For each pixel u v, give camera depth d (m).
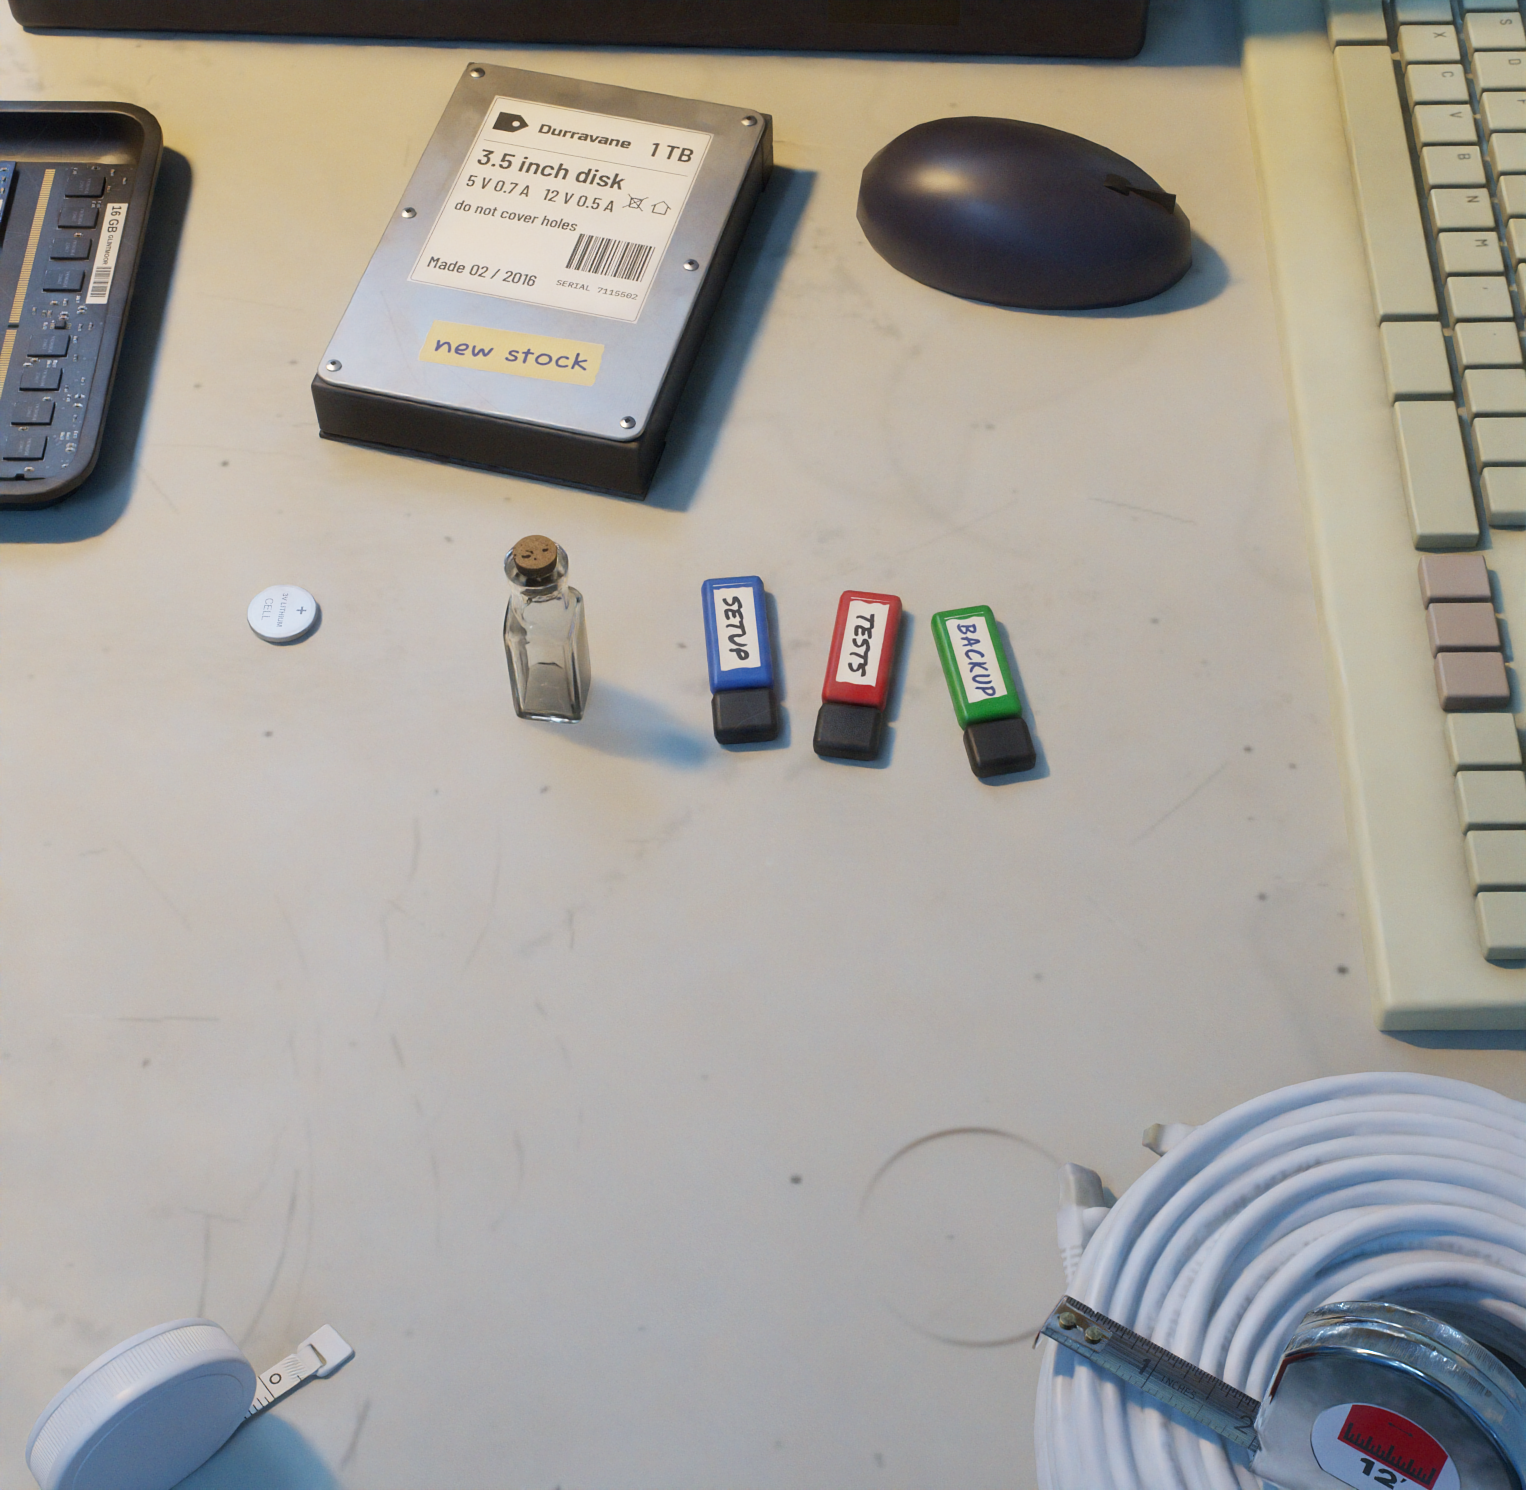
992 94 0.936
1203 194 0.907
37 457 0.837
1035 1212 0.699
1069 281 0.866
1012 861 0.759
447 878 0.758
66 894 0.756
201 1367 0.629
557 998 0.736
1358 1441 0.576
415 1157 0.709
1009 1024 0.730
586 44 0.952
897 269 0.888
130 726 0.788
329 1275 0.691
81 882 0.758
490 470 0.841
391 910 0.752
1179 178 0.912
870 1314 0.683
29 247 0.889
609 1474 0.661
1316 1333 0.574
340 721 0.788
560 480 0.837
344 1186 0.705
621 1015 0.733
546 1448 0.665
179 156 0.922
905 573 0.817
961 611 0.800
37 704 0.793
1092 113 0.930
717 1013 0.733
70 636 0.807
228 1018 0.733
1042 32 0.933
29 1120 0.716
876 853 0.761
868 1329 0.681
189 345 0.873
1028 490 0.835
